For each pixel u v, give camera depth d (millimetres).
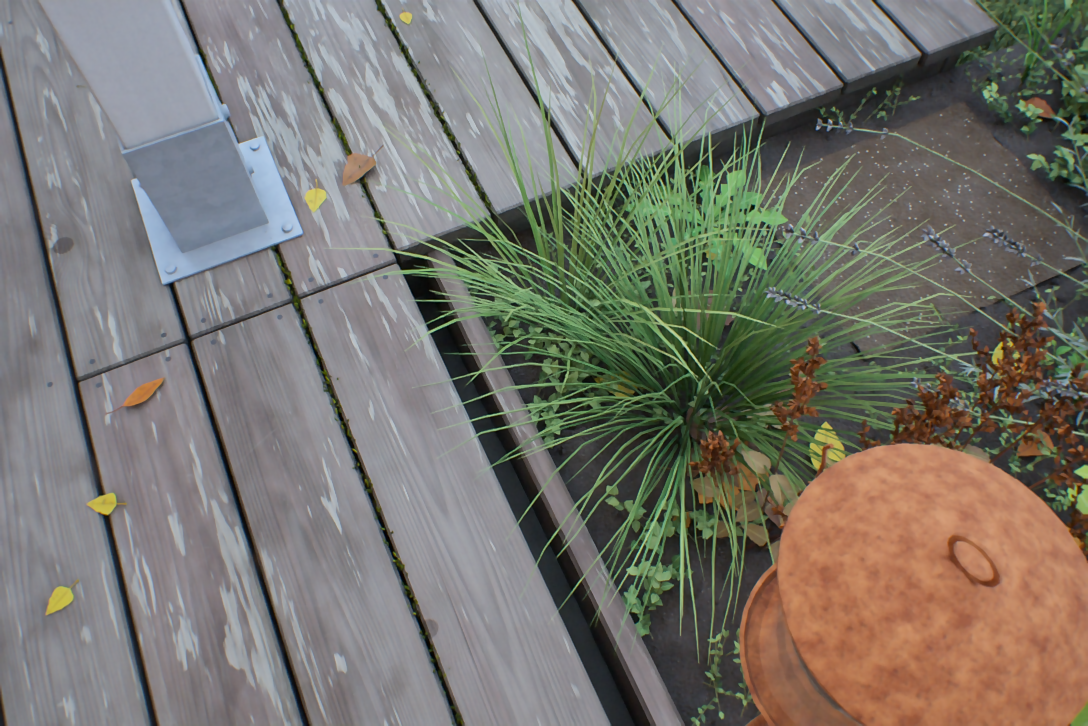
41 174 1115
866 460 414
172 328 1005
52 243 1064
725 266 889
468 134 1136
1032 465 985
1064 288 1109
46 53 1218
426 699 812
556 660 827
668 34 1218
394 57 1205
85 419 971
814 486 411
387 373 973
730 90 1167
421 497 904
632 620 876
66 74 1198
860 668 365
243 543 884
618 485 988
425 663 827
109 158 1126
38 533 891
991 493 395
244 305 1018
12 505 906
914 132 1228
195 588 863
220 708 810
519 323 1091
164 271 1036
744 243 1043
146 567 874
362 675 823
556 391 1050
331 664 828
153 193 959
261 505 903
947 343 1070
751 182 1190
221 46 1218
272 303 1019
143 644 839
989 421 758
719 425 975
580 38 1216
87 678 824
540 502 957
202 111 907
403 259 1070
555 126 1145
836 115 1249
